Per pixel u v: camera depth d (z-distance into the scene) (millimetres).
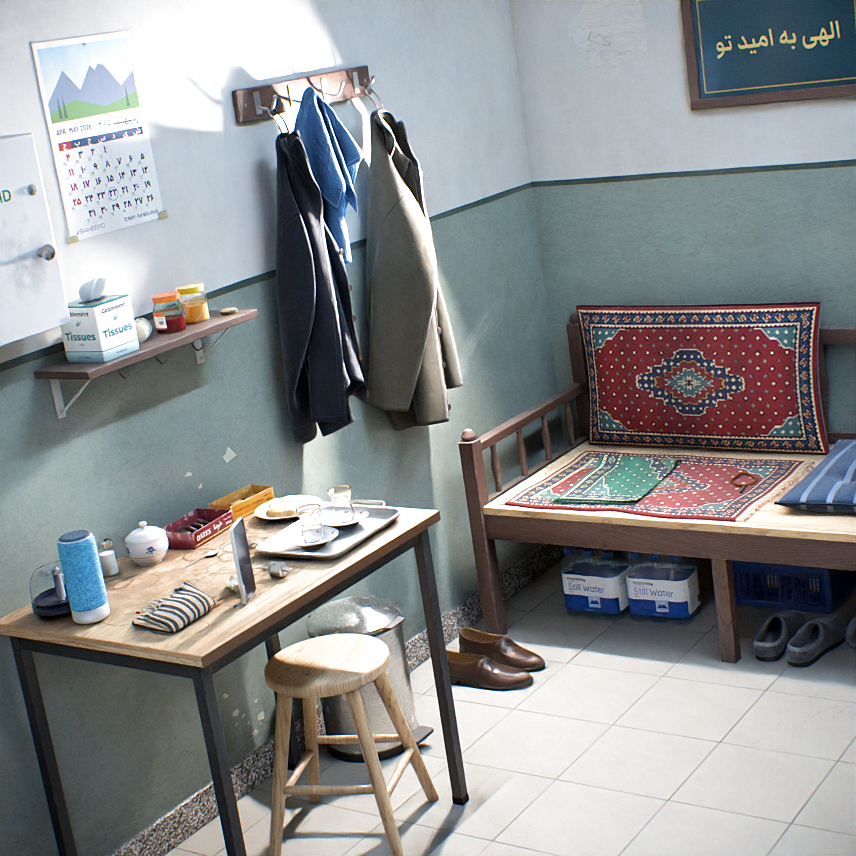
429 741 4075
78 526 3460
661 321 4719
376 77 4318
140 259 3593
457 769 3699
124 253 3551
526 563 5035
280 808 3539
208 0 3755
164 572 3413
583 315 4894
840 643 4271
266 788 3954
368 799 3820
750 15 4442
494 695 4286
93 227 3468
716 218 4692
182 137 3695
